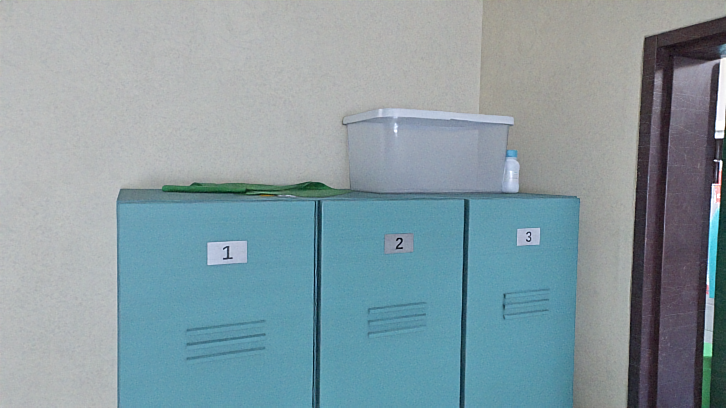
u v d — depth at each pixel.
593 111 1.157
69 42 1.072
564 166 1.234
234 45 1.213
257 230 0.806
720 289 1.123
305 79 1.293
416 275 0.939
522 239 1.041
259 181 1.258
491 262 1.012
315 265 0.871
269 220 0.813
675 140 1.044
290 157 1.289
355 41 1.345
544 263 1.072
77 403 1.120
